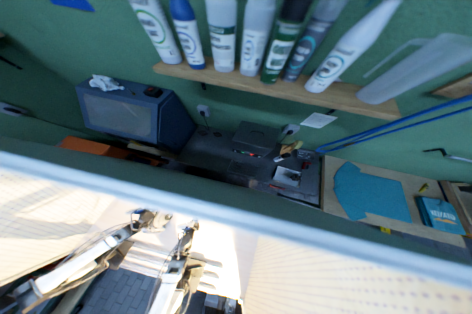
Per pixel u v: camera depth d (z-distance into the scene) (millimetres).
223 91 560
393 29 254
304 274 326
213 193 190
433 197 873
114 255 611
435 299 144
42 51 597
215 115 799
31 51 618
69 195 541
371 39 217
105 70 621
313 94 345
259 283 519
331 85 372
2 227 400
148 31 293
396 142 615
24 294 313
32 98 736
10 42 590
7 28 508
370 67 329
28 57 674
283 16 210
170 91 600
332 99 339
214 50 313
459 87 314
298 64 309
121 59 521
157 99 568
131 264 625
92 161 241
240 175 829
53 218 517
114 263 602
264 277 500
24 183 409
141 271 607
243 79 360
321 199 843
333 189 855
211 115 813
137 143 769
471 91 316
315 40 255
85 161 215
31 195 434
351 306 212
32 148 224
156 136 628
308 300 289
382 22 198
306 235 106
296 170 870
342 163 963
